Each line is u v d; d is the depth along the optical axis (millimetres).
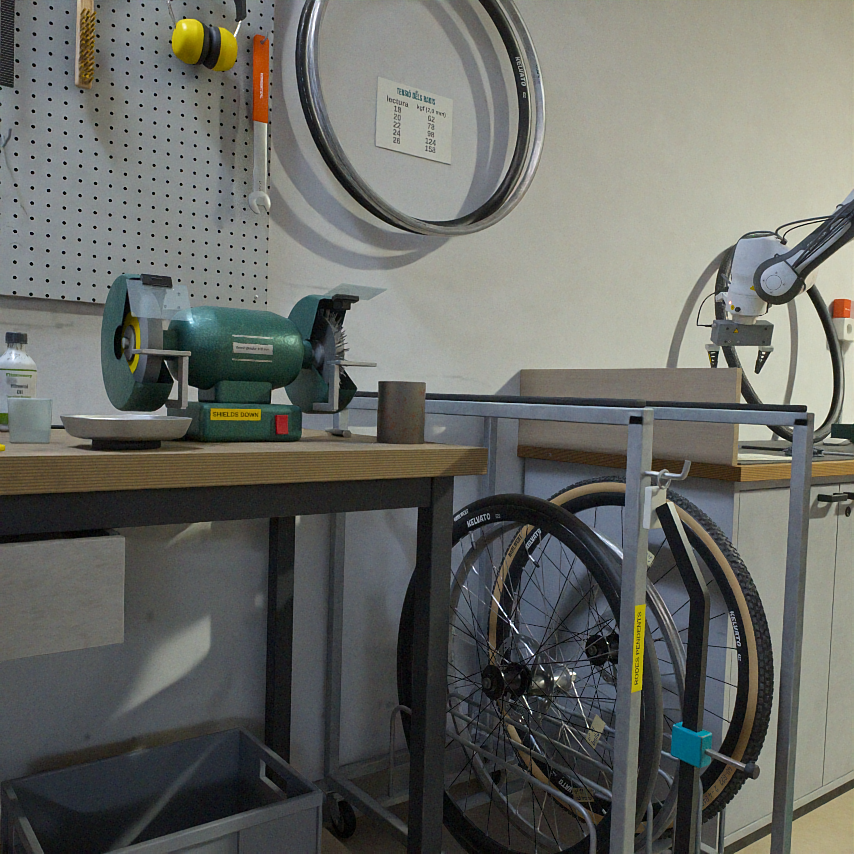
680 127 2436
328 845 1420
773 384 2818
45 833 1293
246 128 1595
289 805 1228
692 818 1047
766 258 1820
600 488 1692
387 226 1833
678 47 2410
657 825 1338
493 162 2008
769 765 1765
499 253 2036
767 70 2693
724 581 1451
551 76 2109
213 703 1646
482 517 1562
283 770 1345
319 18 1594
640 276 2364
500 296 2046
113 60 1440
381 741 1902
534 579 2075
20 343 1240
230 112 1574
